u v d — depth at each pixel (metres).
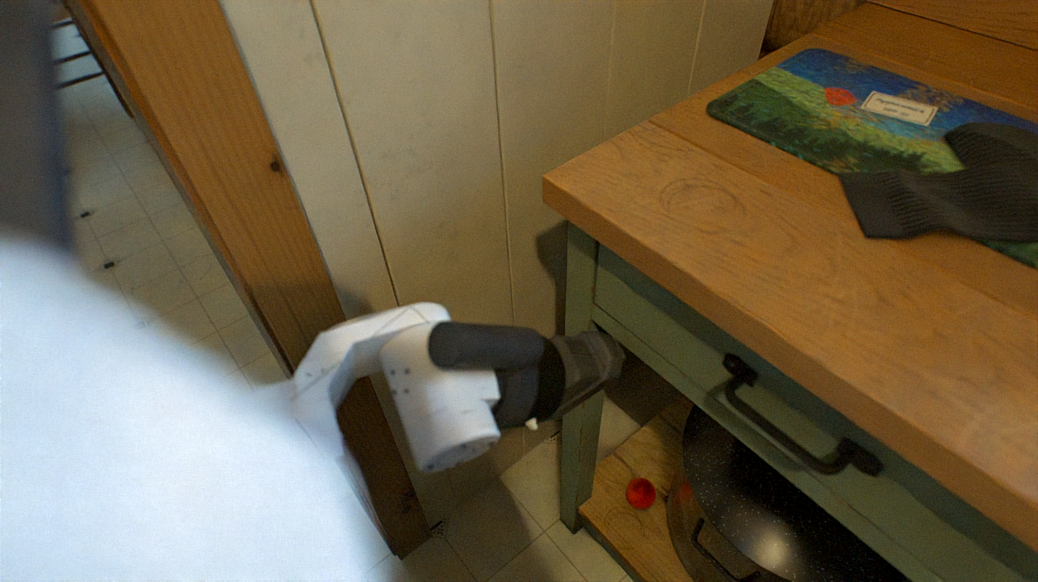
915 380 0.399
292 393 0.408
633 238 0.512
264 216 0.565
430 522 1.228
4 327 0.067
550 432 1.364
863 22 0.766
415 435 0.424
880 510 0.484
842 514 0.524
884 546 0.502
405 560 1.205
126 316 0.093
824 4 0.889
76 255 0.141
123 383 0.074
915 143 0.576
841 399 0.415
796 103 0.636
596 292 0.668
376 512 1.027
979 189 0.509
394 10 0.548
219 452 0.078
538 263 0.938
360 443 0.879
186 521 0.068
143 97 0.450
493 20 0.626
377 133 0.612
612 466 1.183
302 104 0.543
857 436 0.464
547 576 1.170
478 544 1.219
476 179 0.743
